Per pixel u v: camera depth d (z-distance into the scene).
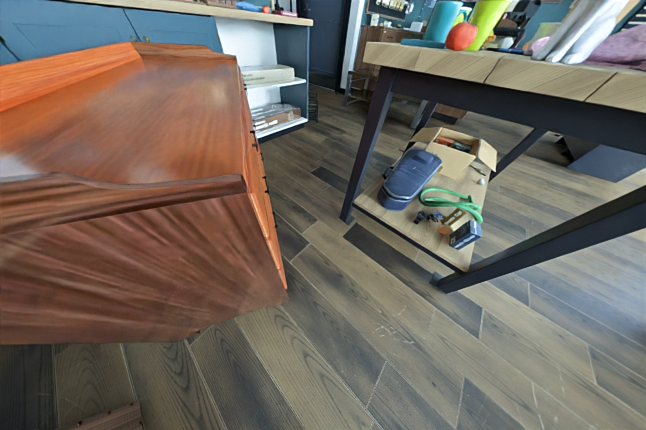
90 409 0.482
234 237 0.246
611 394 0.573
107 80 0.455
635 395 0.575
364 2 2.282
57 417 0.469
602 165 1.522
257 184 0.290
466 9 0.538
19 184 0.117
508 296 0.775
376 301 0.725
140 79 0.483
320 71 3.203
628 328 0.716
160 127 0.286
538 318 0.720
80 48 0.659
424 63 0.371
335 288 0.751
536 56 0.311
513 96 0.342
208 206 0.187
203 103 0.380
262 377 0.548
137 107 0.340
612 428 0.520
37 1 0.560
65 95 0.360
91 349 0.567
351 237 0.943
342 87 3.011
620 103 0.251
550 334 0.682
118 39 0.710
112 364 0.546
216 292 0.378
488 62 0.312
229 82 0.524
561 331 0.692
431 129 1.191
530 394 0.560
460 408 0.529
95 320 0.293
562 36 0.295
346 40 2.566
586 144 1.620
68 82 0.409
